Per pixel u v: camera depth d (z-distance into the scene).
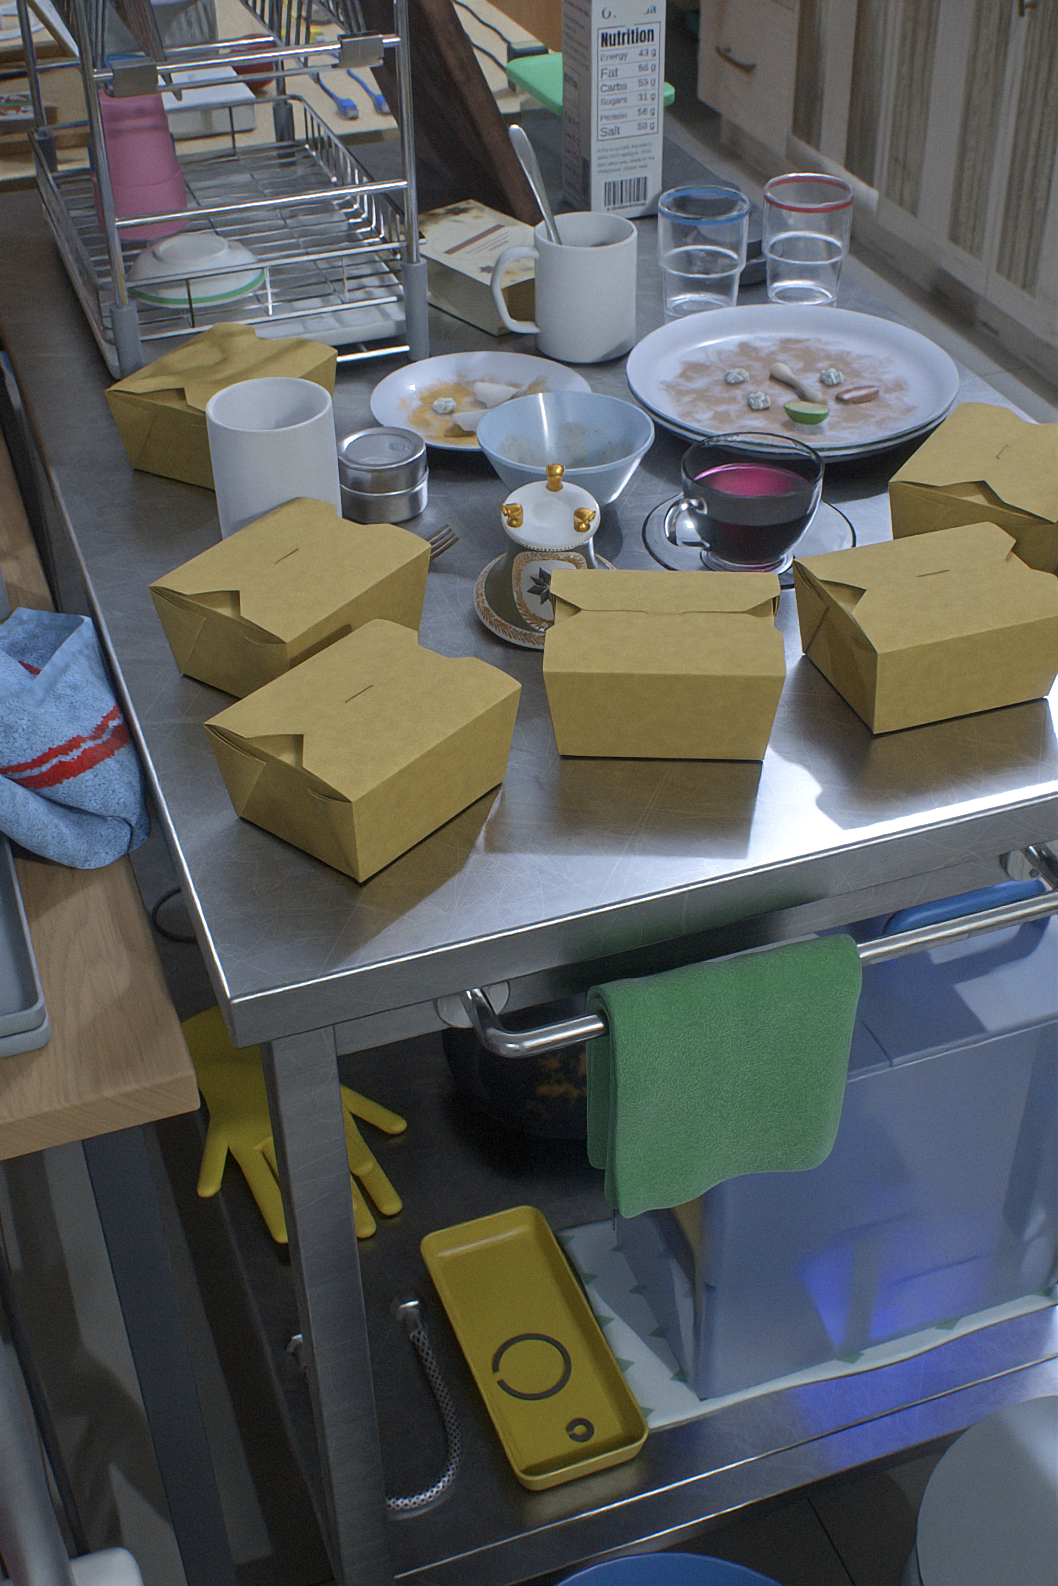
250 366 1.331
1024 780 1.042
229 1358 1.698
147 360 1.436
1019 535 1.159
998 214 3.217
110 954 0.999
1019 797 1.030
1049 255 3.102
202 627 1.097
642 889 0.973
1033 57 3.019
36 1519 0.784
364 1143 1.677
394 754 0.959
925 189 3.424
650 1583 1.238
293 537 1.133
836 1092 1.038
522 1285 1.557
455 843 1.005
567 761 1.063
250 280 1.477
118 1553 0.876
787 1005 0.994
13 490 1.417
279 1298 1.554
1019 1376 1.482
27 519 1.382
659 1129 1.013
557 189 1.803
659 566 1.233
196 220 1.609
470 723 0.987
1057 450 1.210
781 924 1.050
